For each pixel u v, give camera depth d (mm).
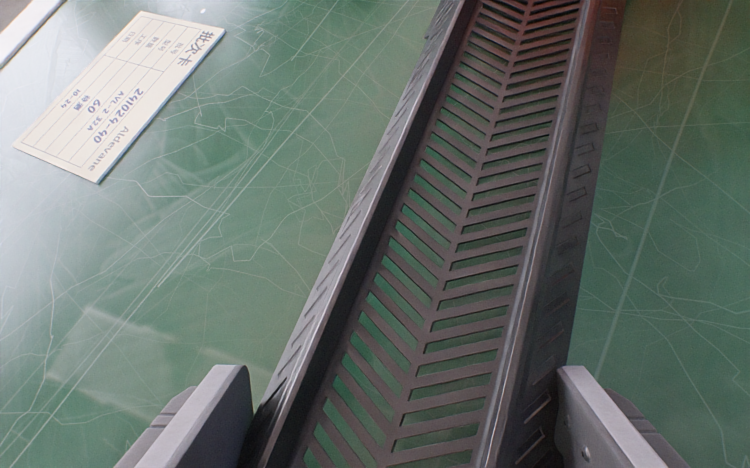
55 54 219
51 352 143
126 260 154
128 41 211
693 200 130
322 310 106
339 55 183
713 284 118
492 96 160
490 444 84
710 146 137
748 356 109
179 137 177
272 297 138
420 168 136
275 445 91
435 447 96
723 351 111
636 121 145
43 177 180
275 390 103
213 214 157
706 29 157
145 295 147
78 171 177
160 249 154
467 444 95
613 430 77
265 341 132
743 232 123
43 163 184
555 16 173
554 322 100
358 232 114
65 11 235
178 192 164
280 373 108
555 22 159
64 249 161
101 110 191
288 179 158
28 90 209
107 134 184
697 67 151
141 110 187
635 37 161
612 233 129
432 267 118
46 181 179
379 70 175
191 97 187
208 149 172
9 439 132
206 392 92
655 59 155
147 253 154
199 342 136
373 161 138
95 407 132
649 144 140
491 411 97
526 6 178
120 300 147
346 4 198
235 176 163
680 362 111
